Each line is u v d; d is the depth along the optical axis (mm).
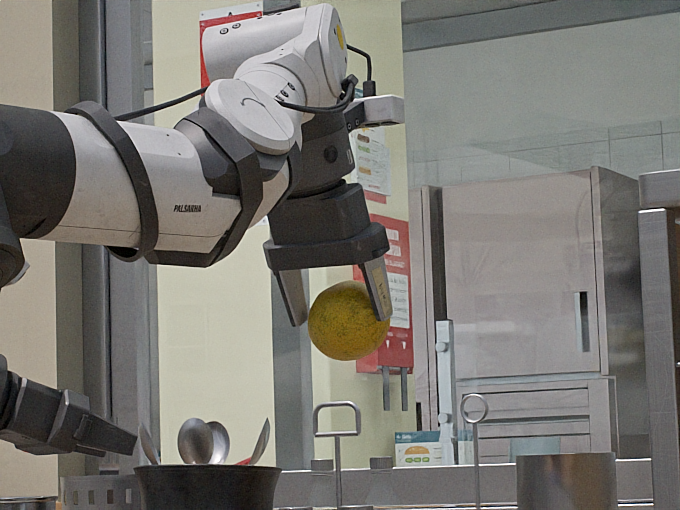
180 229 1324
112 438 1706
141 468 1811
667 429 1458
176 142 1326
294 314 1718
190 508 1779
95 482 2039
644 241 1482
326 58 1568
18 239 1176
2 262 1163
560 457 1770
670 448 1456
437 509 2075
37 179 1216
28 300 2302
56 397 1679
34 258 2304
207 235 1346
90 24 2368
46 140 1227
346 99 1548
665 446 1458
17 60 2347
